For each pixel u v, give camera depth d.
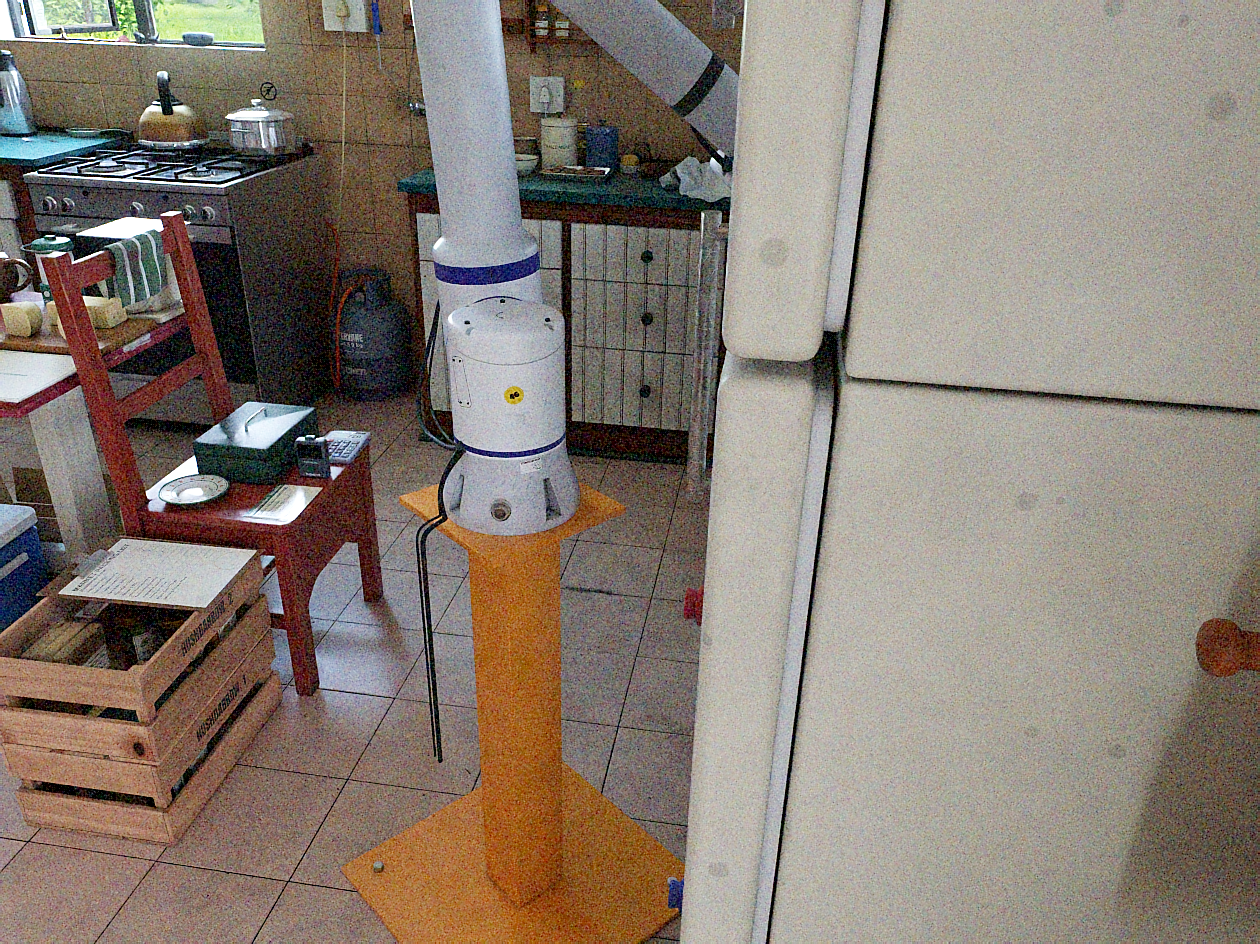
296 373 3.613
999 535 0.525
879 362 0.493
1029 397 0.493
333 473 2.257
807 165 0.457
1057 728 0.574
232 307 3.213
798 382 0.512
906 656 0.568
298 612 2.137
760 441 0.522
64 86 3.729
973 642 0.557
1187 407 0.486
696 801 0.645
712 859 0.662
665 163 3.239
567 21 3.317
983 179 0.448
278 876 1.794
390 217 3.762
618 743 2.133
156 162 3.408
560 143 3.272
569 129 3.264
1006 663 0.560
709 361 1.096
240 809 1.935
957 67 0.430
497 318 1.305
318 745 2.101
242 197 3.145
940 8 0.421
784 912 0.674
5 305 2.099
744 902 0.677
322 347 3.802
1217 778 0.572
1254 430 0.480
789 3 0.428
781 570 0.556
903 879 0.644
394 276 3.867
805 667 0.588
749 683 0.593
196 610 1.842
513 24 3.370
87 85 3.714
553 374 1.311
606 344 3.223
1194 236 0.445
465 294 1.418
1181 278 0.454
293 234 3.495
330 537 2.273
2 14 3.710
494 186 1.373
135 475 2.076
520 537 1.353
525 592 1.460
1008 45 0.423
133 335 2.171
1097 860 0.613
